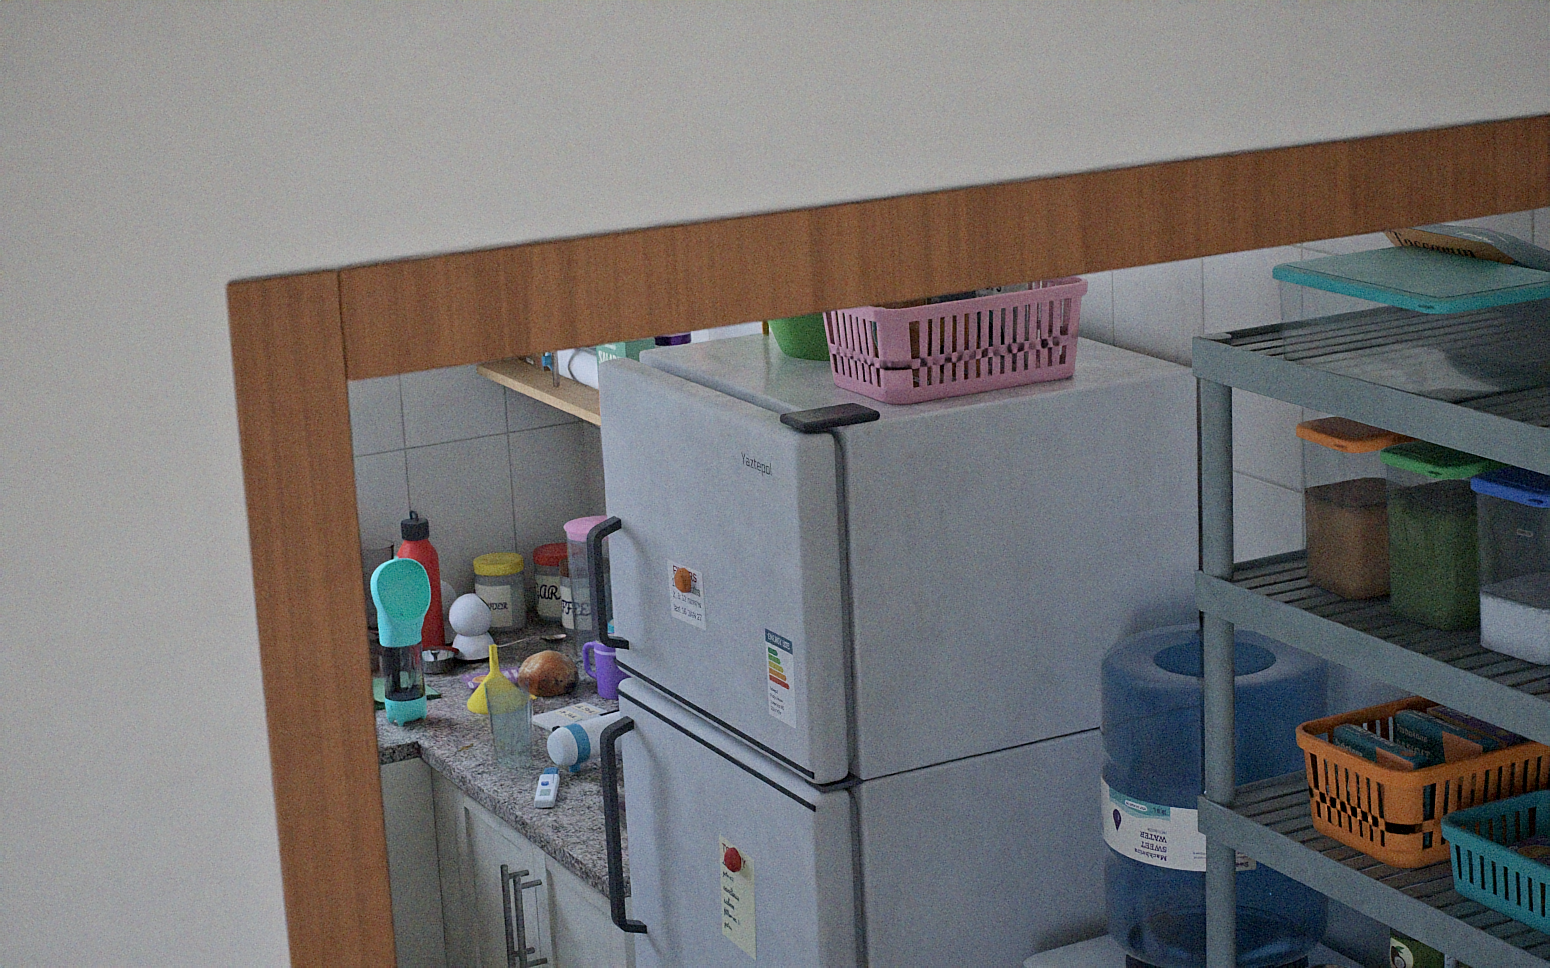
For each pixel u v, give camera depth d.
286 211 1.521
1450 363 2.910
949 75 1.686
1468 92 1.863
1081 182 1.735
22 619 1.499
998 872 3.706
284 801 1.579
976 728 3.647
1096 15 1.724
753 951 3.785
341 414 1.551
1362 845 3.004
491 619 5.232
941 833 3.654
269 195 1.515
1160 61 1.751
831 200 1.667
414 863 4.881
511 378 5.244
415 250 1.558
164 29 1.473
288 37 1.503
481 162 1.565
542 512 5.522
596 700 5.000
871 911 3.629
